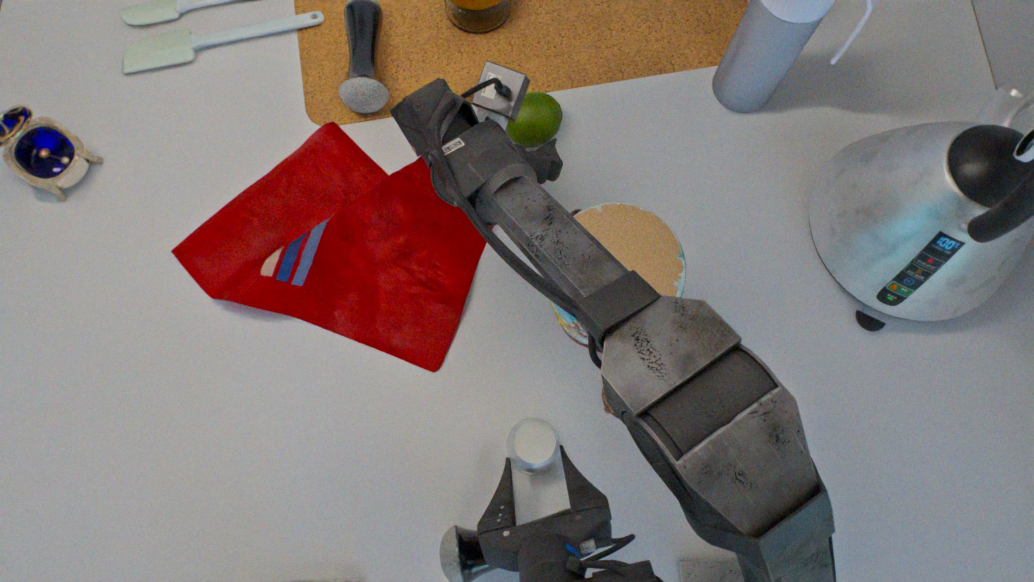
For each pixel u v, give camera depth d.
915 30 0.852
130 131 0.811
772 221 0.779
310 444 0.708
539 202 0.482
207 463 0.703
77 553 0.678
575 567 0.518
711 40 0.844
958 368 0.731
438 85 0.557
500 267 0.763
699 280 0.759
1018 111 0.622
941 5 0.862
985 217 0.558
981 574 0.673
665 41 0.844
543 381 0.727
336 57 0.837
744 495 0.370
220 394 0.723
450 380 0.727
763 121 0.815
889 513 0.689
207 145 0.805
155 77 0.831
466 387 0.725
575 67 0.833
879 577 0.672
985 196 0.596
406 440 0.709
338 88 0.776
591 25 0.850
